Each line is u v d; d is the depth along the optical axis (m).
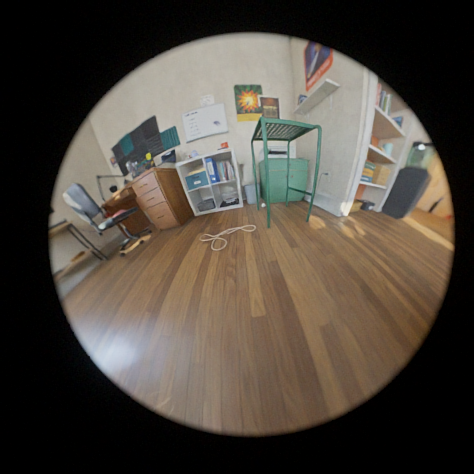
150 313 0.232
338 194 0.687
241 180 1.344
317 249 0.462
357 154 0.386
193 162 0.848
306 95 0.432
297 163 0.875
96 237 0.521
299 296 0.289
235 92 0.523
